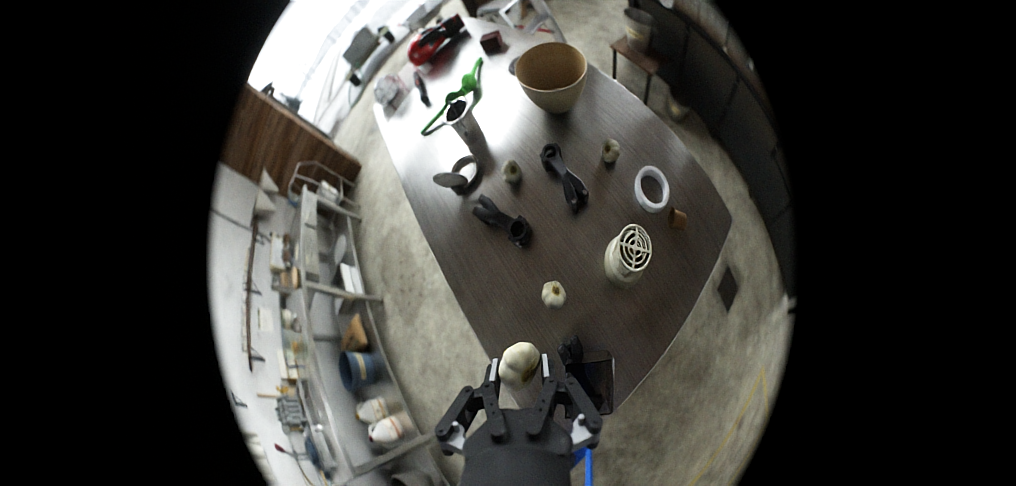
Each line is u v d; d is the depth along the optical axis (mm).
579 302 425
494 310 486
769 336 465
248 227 857
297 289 980
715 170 935
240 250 689
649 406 941
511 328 466
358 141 2622
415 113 735
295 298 1011
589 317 413
